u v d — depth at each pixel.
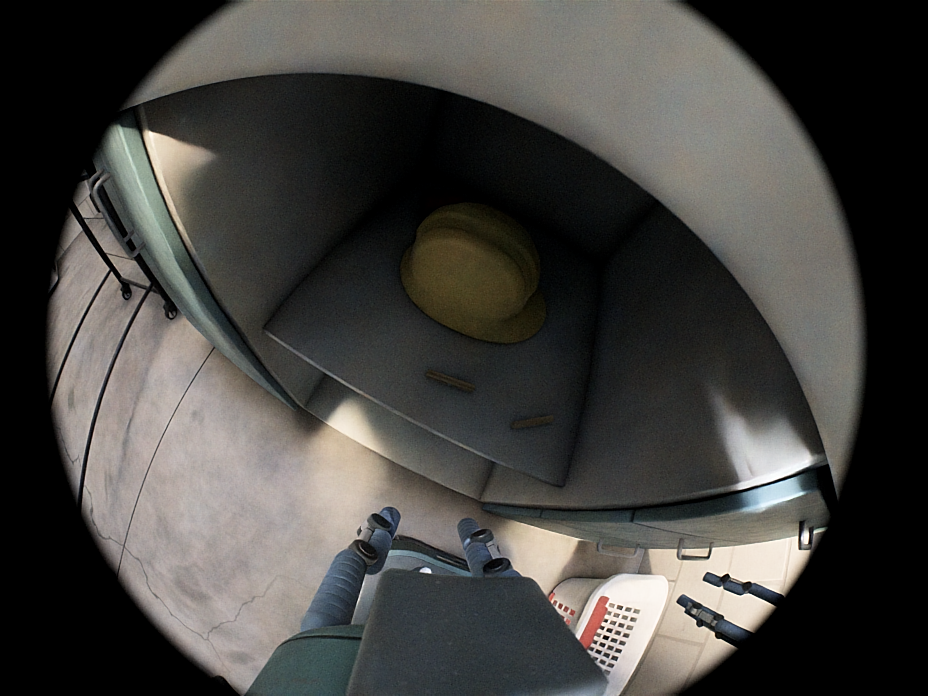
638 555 0.777
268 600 0.453
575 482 0.364
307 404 0.693
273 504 0.620
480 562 0.119
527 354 0.477
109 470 0.366
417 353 0.427
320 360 0.383
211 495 0.552
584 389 0.475
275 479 0.657
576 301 0.573
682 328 0.285
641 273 0.446
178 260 0.184
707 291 0.252
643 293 0.417
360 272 0.469
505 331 0.468
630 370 0.372
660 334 0.331
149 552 0.324
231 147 0.161
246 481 0.621
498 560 0.113
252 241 0.272
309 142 0.261
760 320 0.155
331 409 0.706
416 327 0.447
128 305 0.660
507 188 0.617
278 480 0.659
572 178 0.527
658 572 0.640
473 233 0.385
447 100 0.474
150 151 0.083
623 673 0.320
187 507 0.493
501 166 0.575
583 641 0.542
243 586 0.445
